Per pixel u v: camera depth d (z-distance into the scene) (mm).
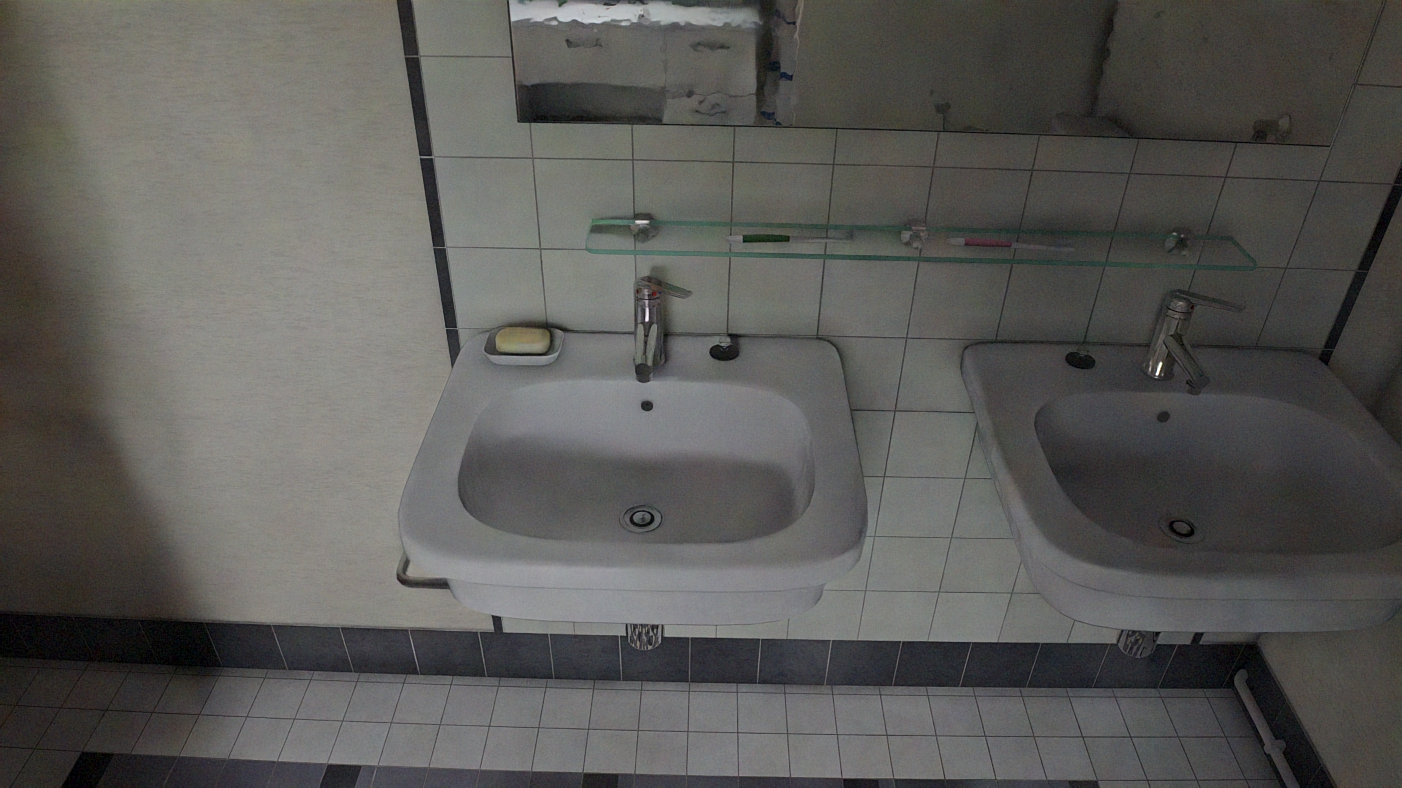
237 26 1339
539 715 2052
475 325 1610
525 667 2108
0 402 1725
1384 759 1631
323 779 1911
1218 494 1511
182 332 1633
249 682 2101
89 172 1466
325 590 1991
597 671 2112
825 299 1573
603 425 1537
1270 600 1230
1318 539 1412
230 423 1744
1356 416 1449
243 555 1938
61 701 2041
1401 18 1298
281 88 1390
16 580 1996
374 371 1674
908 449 1747
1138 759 1979
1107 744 2009
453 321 1604
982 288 1557
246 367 1673
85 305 1604
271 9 1325
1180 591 1176
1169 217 1479
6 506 1873
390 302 1595
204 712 2033
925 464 1767
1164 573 1170
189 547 1928
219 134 1430
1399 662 1606
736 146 1427
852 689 2122
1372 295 1558
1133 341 1609
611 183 1463
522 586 1184
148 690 2074
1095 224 1489
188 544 1923
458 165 1449
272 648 2089
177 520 1885
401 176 1467
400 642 2068
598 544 1199
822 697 2103
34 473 1822
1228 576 1166
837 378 1510
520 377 1497
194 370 1678
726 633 2036
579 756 1971
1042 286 1553
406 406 1717
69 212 1505
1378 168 1425
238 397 1710
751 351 1570
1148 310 1575
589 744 1995
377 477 1813
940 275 1544
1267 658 2006
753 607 1255
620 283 1561
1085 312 1579
